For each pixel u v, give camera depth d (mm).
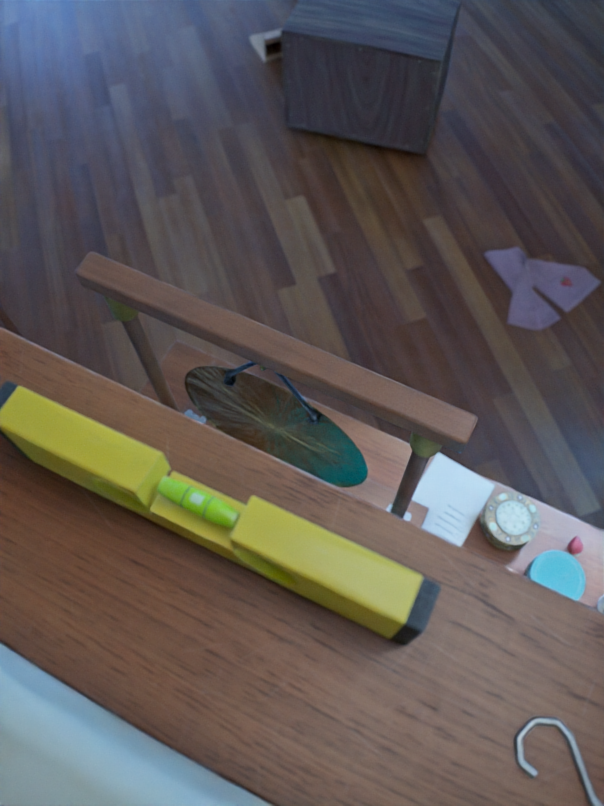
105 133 2559
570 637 308
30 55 2830
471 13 2928
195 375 778
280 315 2160
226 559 327
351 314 2159
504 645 307
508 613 314
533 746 286
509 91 2659
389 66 2141
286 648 307
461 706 295
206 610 316
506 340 2107
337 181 2426
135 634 311
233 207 2373
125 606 317
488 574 322
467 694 297
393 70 2150
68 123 2593
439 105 2509
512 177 2431
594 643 306
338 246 2288
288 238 2306
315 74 2258
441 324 2137
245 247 2289
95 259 661
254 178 2437
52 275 2242
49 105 2651
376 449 1076
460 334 2119
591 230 2314
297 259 2264
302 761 285
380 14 2174
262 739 290
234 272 2241
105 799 209
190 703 297
